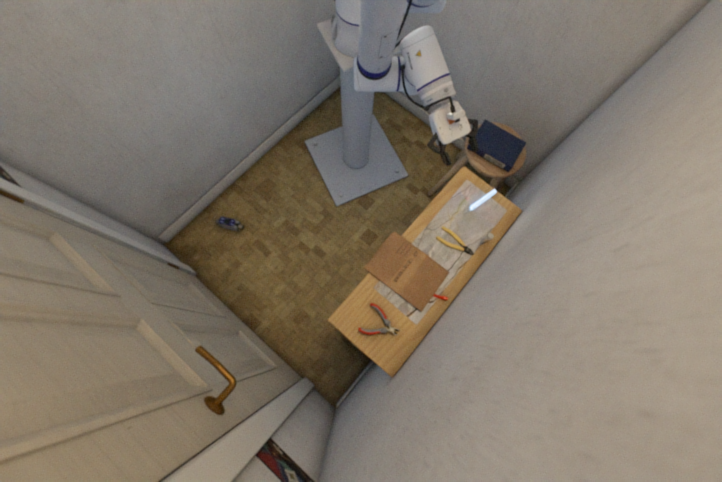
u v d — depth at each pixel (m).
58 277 0.680
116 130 1.175
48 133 1.014
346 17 1.051
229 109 1.534
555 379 0.273
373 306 0.937
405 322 0.946
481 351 0.469
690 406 0.163
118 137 1.198
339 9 1.047
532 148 1.685
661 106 0.575
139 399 0.550
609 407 0.205
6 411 0.352
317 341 1.704
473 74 1.591
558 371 0.277
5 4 0.760
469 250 1.003
